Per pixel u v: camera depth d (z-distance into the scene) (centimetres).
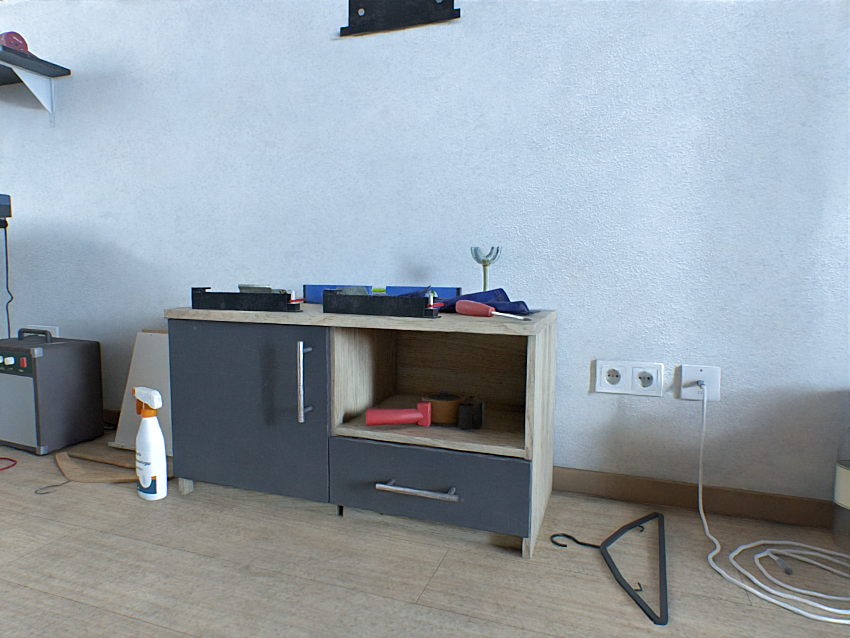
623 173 127.9
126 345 185.7
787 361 119.7
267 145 160.3
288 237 160.4
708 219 122.7
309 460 118.1
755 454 123.4
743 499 123.5
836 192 114.2
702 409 118.5
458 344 142.1
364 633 83.4
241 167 164.0
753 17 116.6
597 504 130.0
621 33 125.6
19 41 173.2
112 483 140.4
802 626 85.8
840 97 112.6
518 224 137.2
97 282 187.8
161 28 169.8
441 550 108.2
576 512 125.6
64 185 189.4
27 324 201.5
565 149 131.9
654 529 117.6
